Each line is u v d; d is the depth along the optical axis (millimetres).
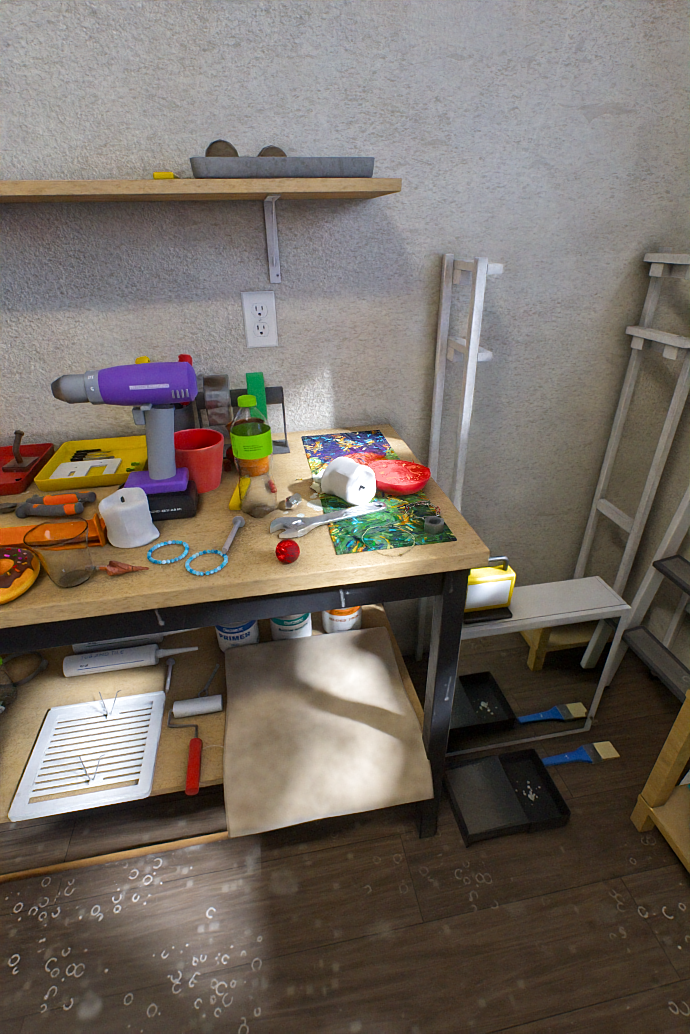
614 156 1067
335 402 1220
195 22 851
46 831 1204
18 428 1118
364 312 1130
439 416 1250
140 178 940
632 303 1233
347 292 1103
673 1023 903
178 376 758
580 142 1042
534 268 1150
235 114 920
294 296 1088
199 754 1031
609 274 1188
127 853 1139
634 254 1175
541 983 954
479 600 1158
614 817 1218
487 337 1209
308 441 1171
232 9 851
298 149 962
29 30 820
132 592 692
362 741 1045
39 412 1110
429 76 944
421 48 922
